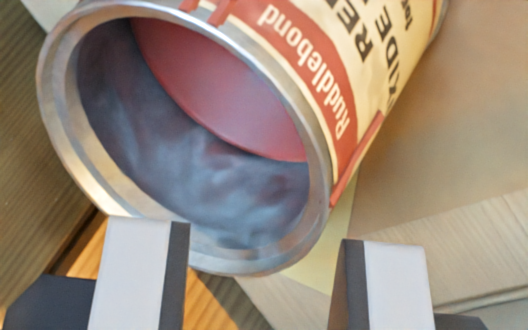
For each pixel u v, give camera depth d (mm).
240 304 613
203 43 429
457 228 505
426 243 517
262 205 438
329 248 541
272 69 360
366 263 115
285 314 582
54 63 397
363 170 505
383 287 112
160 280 109
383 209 514
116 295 107
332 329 121
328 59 376
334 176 383
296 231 401
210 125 452
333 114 376
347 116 383
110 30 429
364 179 508
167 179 441
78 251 556
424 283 113
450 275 523
